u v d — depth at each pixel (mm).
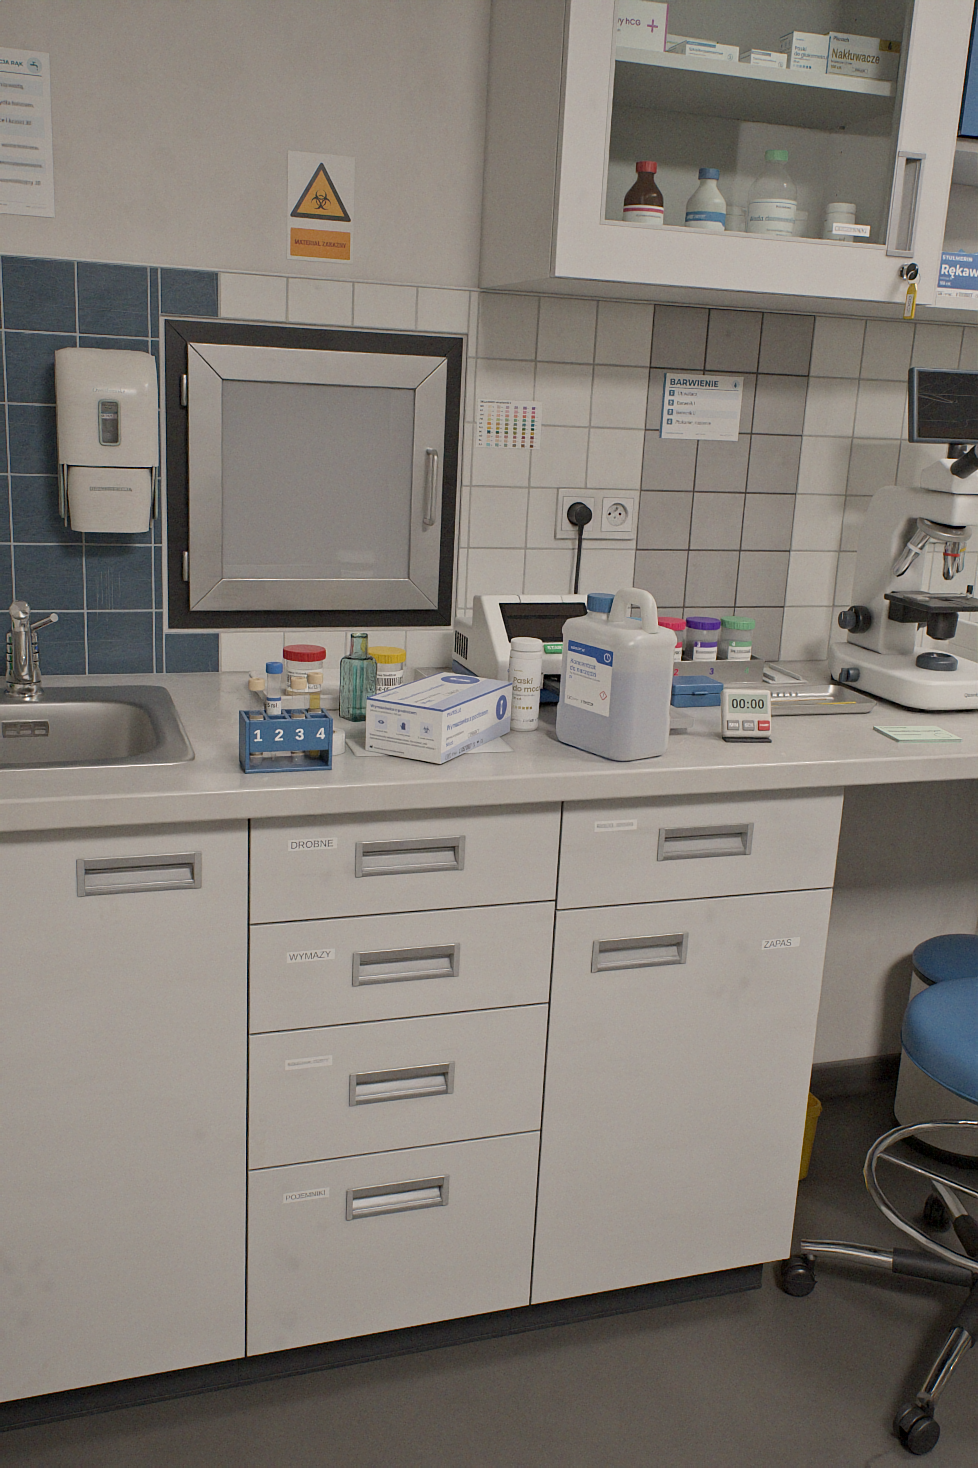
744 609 2395
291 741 1612
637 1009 1847
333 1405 1851
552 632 2013
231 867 1610
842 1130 2608
